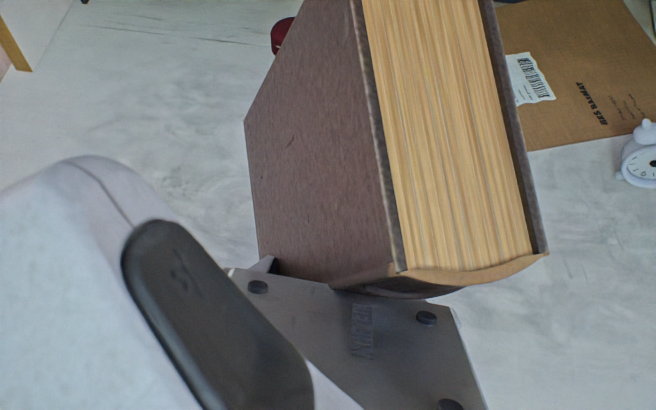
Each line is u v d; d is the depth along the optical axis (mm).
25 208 57
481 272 141
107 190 65
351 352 143
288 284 176
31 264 56
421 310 174
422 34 157
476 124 155
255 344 72
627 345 500
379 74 149
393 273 135
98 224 59
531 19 713
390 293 160
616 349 498
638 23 719
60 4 688
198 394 56
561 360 491
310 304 165
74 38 683
